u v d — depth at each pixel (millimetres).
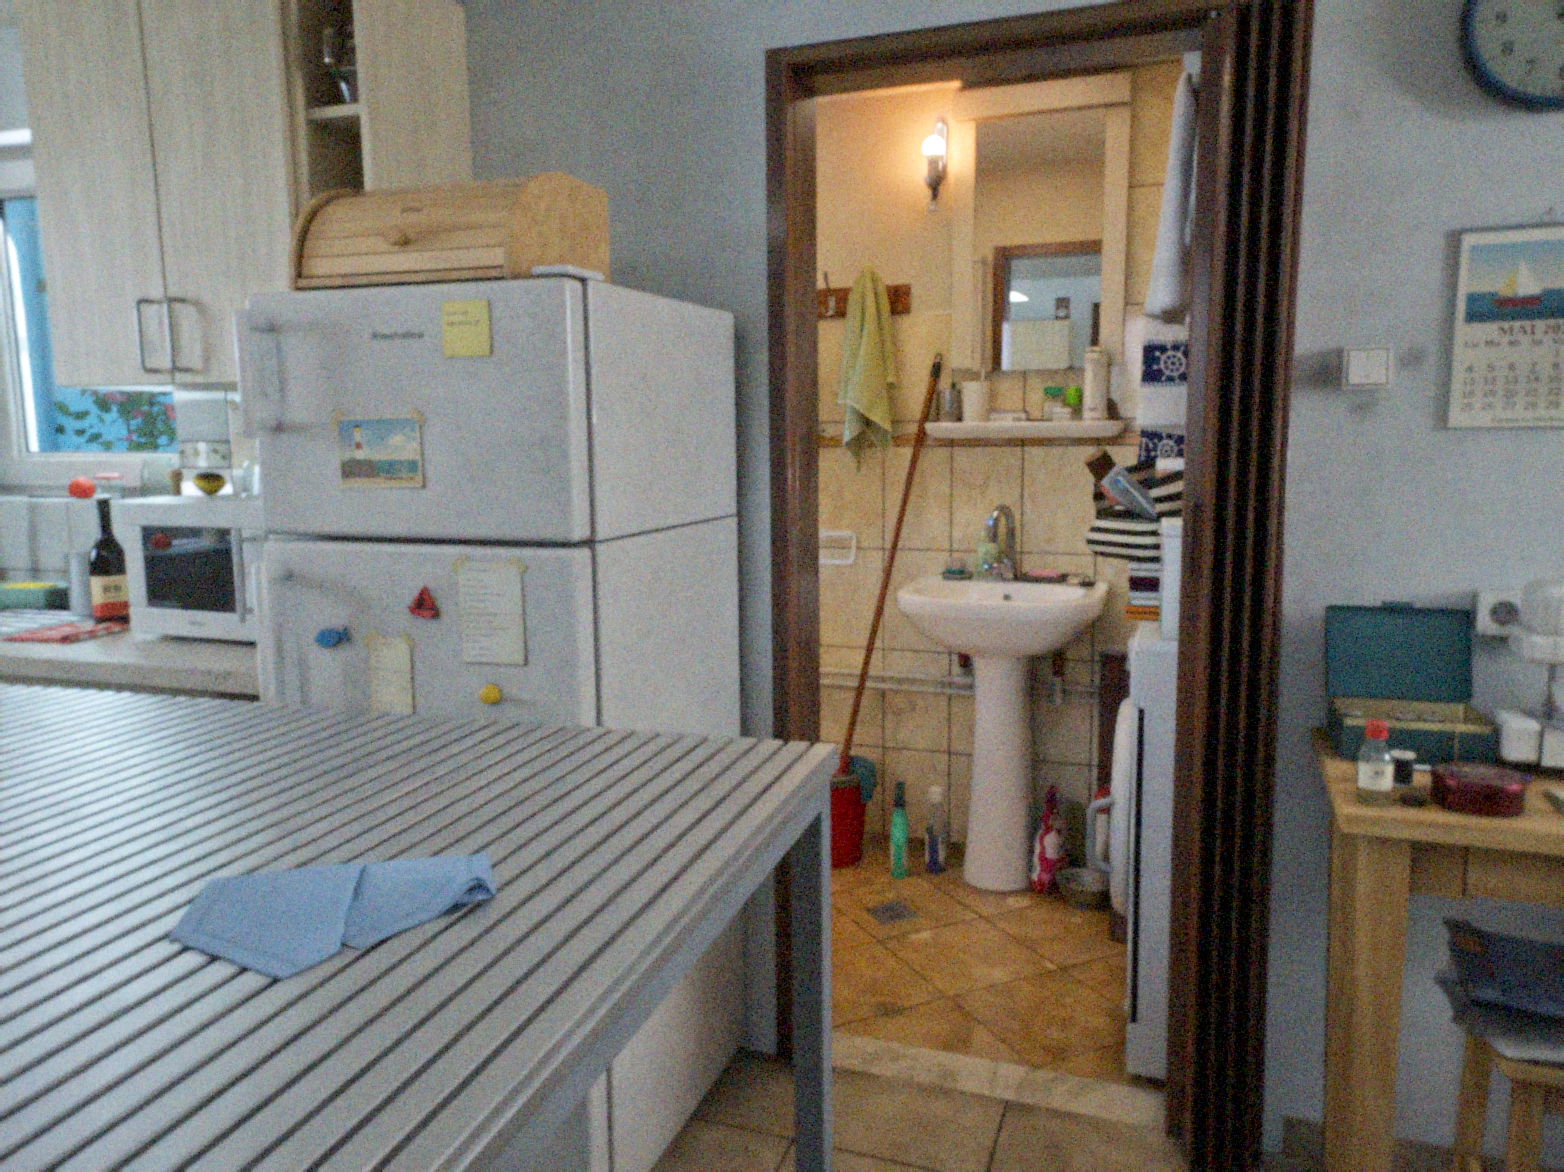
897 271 3289
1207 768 1851
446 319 1614
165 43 2103
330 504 1724
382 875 981
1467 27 1668
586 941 893
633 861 1055
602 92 2170
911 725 3436
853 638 3465
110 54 2148
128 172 2169
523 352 1581
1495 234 1712
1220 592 1816
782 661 2173
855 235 3317
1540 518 1742
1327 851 1901
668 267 2168
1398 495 1801
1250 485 1733
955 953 2724
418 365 1641
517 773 1329
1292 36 1657
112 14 2134
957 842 3433
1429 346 1763
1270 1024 1966
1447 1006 1870
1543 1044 1466
